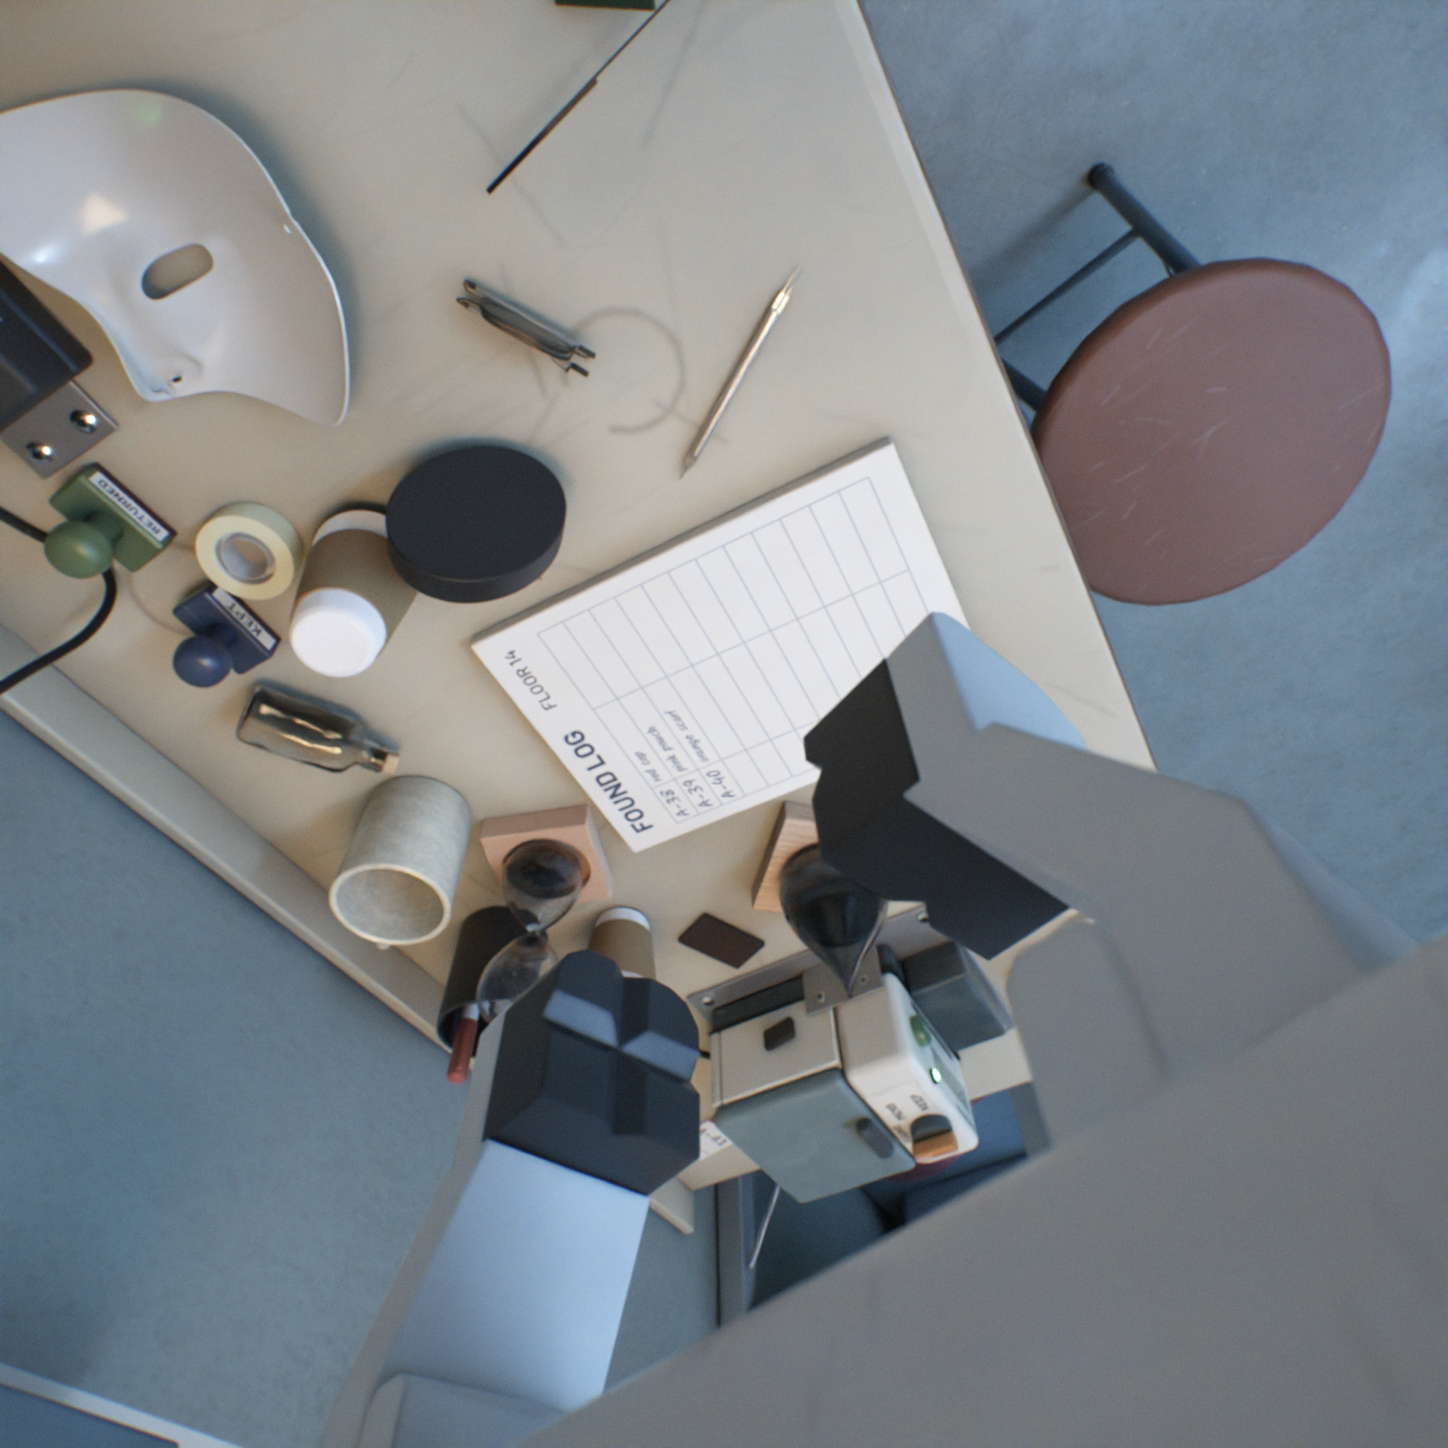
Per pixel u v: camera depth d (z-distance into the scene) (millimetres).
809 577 589
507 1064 90
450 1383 78
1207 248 1199
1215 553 944
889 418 545
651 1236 977
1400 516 1431
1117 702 672
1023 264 1203
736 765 677
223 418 533
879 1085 739
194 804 677
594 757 669
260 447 544
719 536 571
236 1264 581
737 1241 1068
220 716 655
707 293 502
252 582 576
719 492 569
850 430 549
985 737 58
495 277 494
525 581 523
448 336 511
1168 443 871
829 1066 753
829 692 642
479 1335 80
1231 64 1086
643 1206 91
